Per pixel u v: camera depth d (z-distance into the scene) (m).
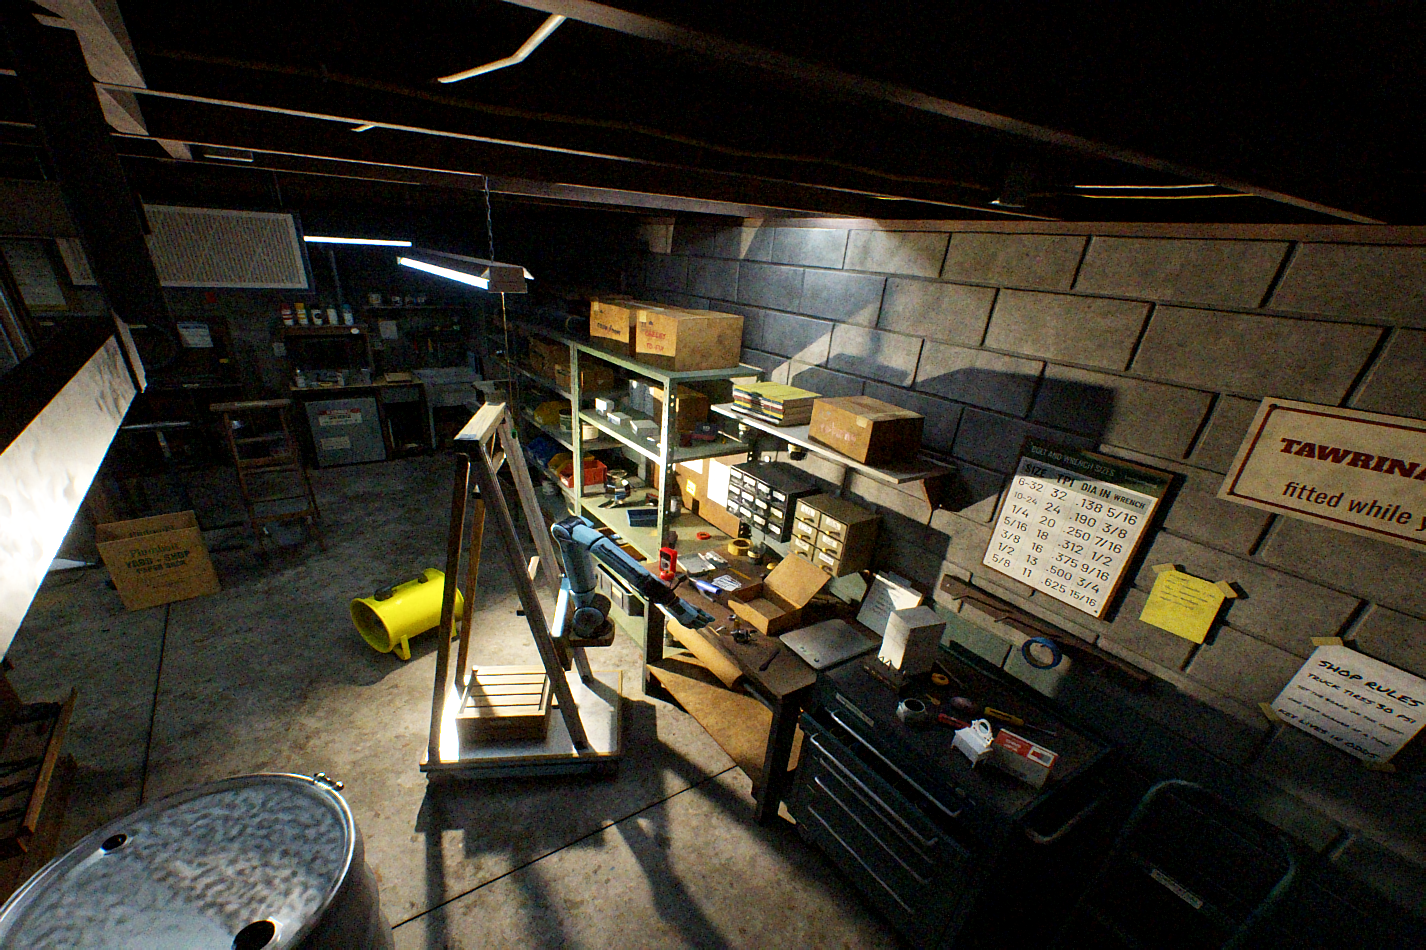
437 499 5.118
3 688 2.192
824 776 2.069
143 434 5.310
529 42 0.531
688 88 0.944
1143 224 1.452
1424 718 1.241
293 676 3.042
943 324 1.927
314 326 5.179
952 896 1.703
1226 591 1.467
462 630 2.681
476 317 5.982
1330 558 1.310
